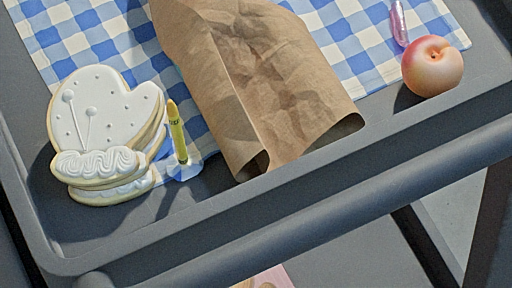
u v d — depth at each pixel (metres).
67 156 0.926
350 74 0.985
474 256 1.302
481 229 1.243
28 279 1.633
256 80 0.974
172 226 0.880
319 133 0.932
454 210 1.786
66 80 0.956
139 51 1.006
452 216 1.781
